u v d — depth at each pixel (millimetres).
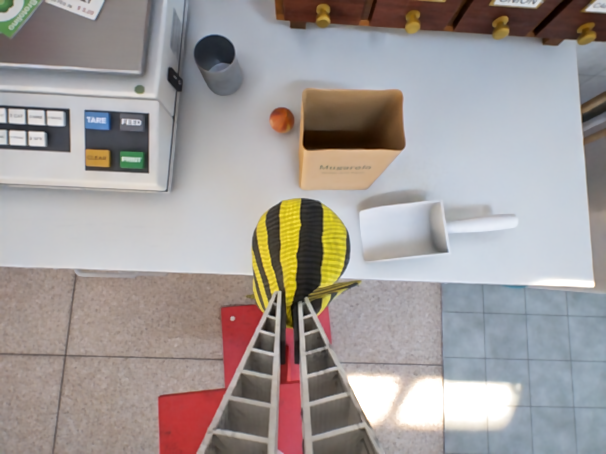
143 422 1317
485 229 507
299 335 111
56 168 465
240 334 1365
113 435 1305
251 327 1370
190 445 559
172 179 541
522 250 552
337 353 1385
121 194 534
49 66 434
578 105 592
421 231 546
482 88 588
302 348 103
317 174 461
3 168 462
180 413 565
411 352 1400
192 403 568
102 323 1359
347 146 555
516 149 575
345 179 488
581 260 554
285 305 129
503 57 598
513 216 505
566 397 1400
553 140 581
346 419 88
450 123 576
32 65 433
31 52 434
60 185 494
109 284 1380
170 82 497
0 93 454
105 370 1335
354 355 1387
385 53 588
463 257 546
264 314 121
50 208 526
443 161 566
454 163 567
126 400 1324
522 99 589
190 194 539
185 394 570
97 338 1350
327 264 131
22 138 453
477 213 557
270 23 586
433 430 1362
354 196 551
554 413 1390
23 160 462
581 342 1434
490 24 487
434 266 542
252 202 542
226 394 85
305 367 95
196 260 526
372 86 579
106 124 455
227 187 543
